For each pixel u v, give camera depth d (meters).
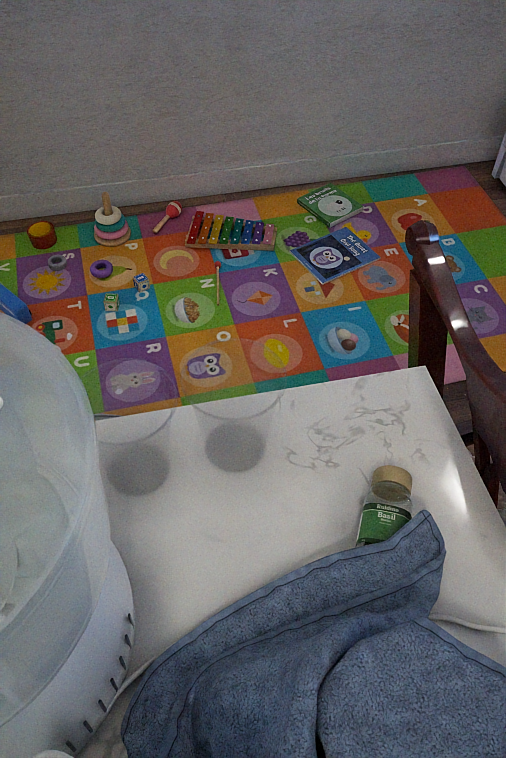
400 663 0.469
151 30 2.037
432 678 0.465
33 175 2.314
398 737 0.440
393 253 2.302
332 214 2.399
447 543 0.645
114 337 2.049
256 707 0.491
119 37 2.033
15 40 1.977
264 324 2.087
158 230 2.353
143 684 0.549
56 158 2.285
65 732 0.493
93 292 2.172
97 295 2.164
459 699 0.457
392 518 0.610
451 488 0.683
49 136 2.221
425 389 0.764
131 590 0.585
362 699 0.453
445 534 0.651
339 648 0.489
